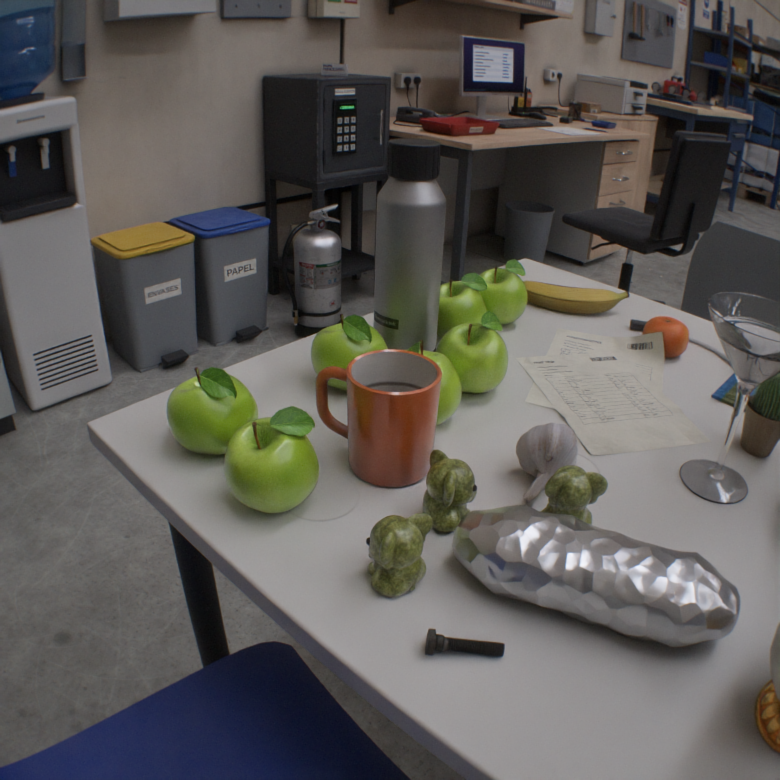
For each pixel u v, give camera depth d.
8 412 1.820
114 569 1.436
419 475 0.566
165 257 2.123
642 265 3.573
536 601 0.429
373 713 1.156
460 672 0.400
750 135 5.607
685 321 0.925
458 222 2.536
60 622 1.280
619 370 0.771
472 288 0.790
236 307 2.434
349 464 0.582
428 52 3.009
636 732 0.356
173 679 1.190
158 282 2.146
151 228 2.235
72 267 1.890
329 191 2.923
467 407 0.686
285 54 2.481
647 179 4.273
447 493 0.487
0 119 1.529
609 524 0.529
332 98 2.314
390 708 0.384
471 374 0.673
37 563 1.425
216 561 0.497
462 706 0.377
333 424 0.595
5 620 1.260
